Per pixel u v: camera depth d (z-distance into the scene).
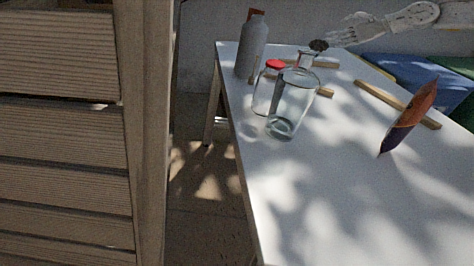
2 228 0.449
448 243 0.333
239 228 0.969
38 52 0.230
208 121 1.266
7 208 0.405
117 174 0.321
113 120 0.263
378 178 0.429
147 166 0.293
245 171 0.442
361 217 0.366
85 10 0.209
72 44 0.220
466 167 0.451
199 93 1.885
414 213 0.372
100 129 0.273
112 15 0.202
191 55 1.742
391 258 0.317
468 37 1.429
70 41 0.218
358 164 0.457
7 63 0.242
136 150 0.281
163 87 0.228
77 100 0.333
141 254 0.421
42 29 0.216
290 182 0.421
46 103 0.276
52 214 0.394
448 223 0.358
